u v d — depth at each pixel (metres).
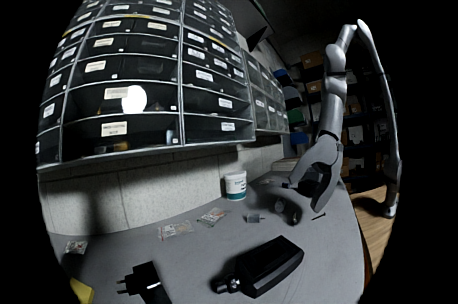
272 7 1.042
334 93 0.154
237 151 0.601
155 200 0.329
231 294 0.103
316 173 0.384
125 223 0.250
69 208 0.100
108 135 0.148
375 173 0.445
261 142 0.778
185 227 0.282
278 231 0.210
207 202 0.461
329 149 0.151
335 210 0.172
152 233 0.251
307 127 1.790
